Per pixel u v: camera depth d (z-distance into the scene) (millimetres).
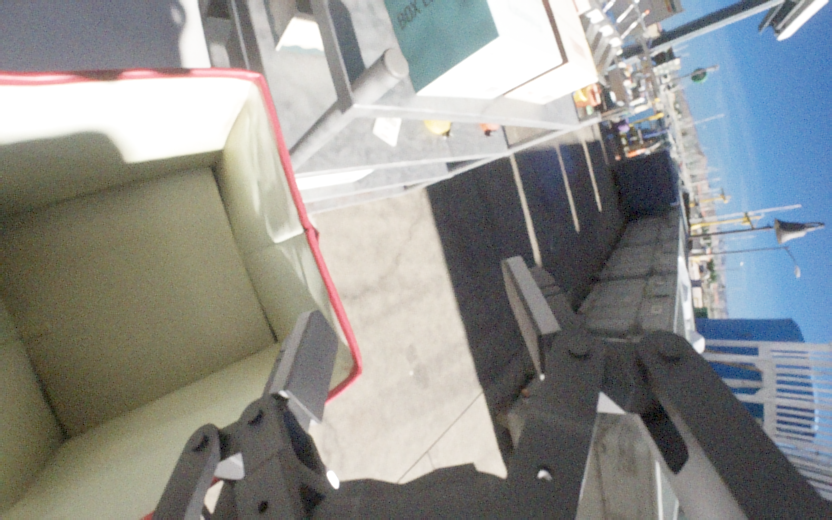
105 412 290
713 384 52
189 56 434
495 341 2340
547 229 3295
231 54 745
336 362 276
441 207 2086
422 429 1723
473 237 2302
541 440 51
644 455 1421
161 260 335
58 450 245
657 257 3852
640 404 65
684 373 55
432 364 1845
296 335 105
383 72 292
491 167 2622
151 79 172
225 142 310
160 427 243
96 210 291
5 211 232
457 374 1991
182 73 180
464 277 2166
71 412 271
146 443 223
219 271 374
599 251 4649
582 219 4227
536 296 86
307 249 244
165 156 283
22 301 255
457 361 2006
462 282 2143
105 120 186
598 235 4720
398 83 383
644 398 63
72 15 325
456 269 2115
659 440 62
